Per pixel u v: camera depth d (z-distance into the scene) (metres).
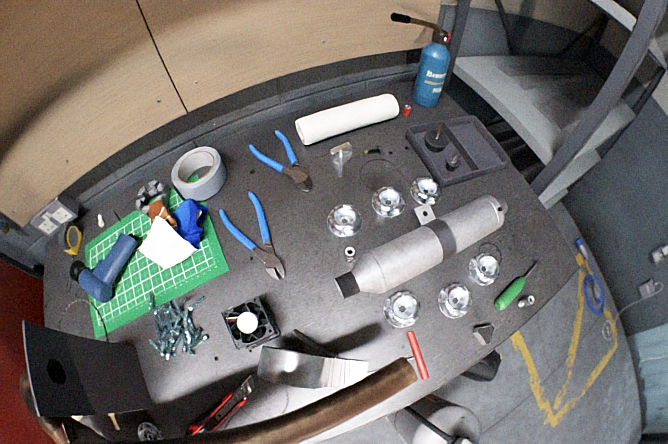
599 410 0.801
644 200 0.764
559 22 0.558
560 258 0.427
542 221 0.466
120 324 0.394
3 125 0.186
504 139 0.996
